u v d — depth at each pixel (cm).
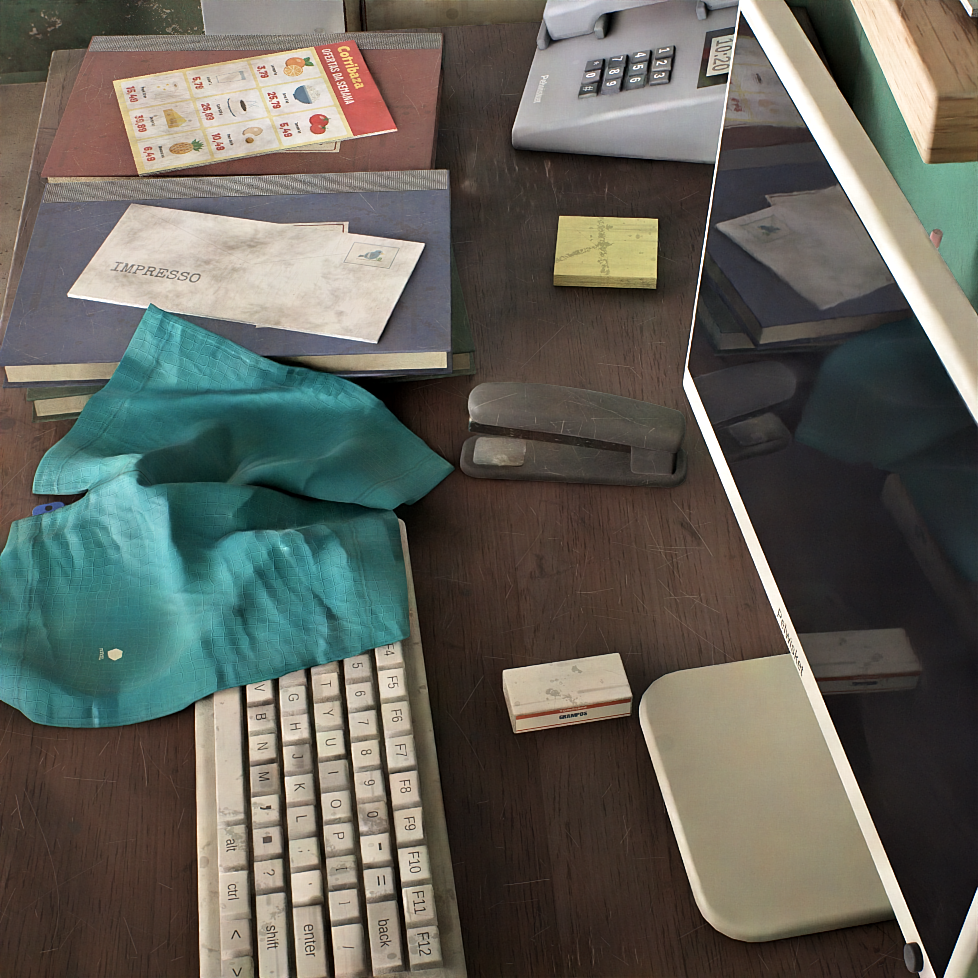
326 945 95.3
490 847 101.8
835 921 96.6
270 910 96.6
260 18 245.8
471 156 151.7
